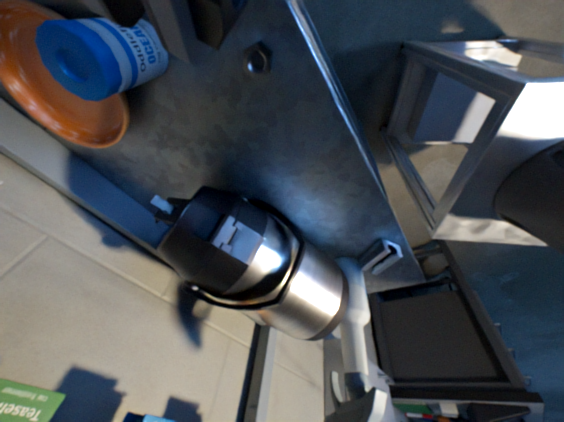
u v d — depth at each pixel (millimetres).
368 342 1300
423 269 1838
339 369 783
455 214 553
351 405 308
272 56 245
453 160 1203
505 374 1004
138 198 428
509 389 948
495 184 487
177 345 432
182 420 393
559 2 782
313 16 892
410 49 840
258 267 295
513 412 910
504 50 774
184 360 432
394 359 1277
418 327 1311
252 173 355
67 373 303
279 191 372
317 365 793
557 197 398
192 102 293
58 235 346
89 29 178
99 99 200
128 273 406
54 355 299
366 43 926
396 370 1239
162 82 281
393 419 944
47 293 314
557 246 413
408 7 840
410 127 950
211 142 328
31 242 319
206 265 279
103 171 394
